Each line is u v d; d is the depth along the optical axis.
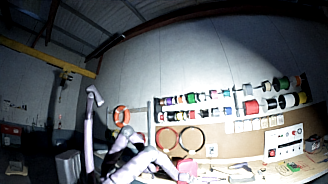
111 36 3.157
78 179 0.376
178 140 1.472
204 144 1.241
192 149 1.376
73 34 2.958
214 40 1.595
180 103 1.551
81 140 3.292
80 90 4.327
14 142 1.189
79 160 0.456
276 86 0.907
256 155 0.919
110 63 3.153
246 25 1.322
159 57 2.113
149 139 1.730
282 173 0.421
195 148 1.359
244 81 1.242
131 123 2.080
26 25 1.495
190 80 1.668
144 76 2.193
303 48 0.702
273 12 0.988
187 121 1.540
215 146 1.251
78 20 2.297
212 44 1.601
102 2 1.838
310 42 0.589
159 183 0.810
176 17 1.941
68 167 0.322
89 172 0.411
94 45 3.889
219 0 1.575
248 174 0.628
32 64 2.277
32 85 2.318
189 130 1.491
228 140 1.170
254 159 0.911
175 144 1.518
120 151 0.630
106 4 1.910
